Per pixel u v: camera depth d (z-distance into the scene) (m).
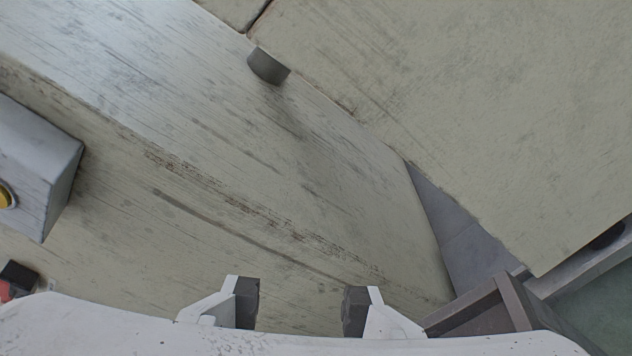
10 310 0.075
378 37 0.201
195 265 0.441
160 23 0.505
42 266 0.447
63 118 0.288
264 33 0.196
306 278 0.467
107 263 0.438
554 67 0.212
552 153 0.264
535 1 0.181
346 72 0.215
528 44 0.201
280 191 0.434
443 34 0.199
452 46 0.204
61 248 0.417
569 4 0.180
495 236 0.333
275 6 0.186
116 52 0.374
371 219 0.567
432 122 0.242
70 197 0.355
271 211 0.395
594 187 0.296
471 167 0.271
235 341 0.088
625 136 0.254
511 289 0.228
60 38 0.312
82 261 0.436
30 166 0.244
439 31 0.198
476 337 0.097
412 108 0.234
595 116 0.239
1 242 0.408
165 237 0.403
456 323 0.272
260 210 0.386
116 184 0.346
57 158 0.272
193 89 0.447
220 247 0.418
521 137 0.252
